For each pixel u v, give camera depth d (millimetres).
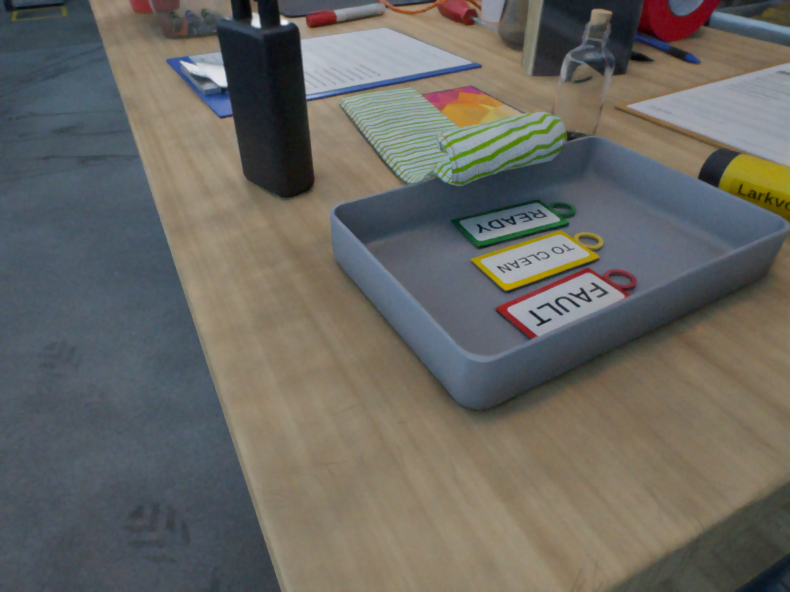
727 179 377
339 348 278
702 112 521
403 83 610
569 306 294
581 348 253
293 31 344
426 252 341
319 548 197
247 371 266
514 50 711
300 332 288
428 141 457
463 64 650
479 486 216
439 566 192
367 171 437
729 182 377
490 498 212
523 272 318
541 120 350
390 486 217
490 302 302
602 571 190
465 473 221
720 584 707
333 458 227
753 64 654
